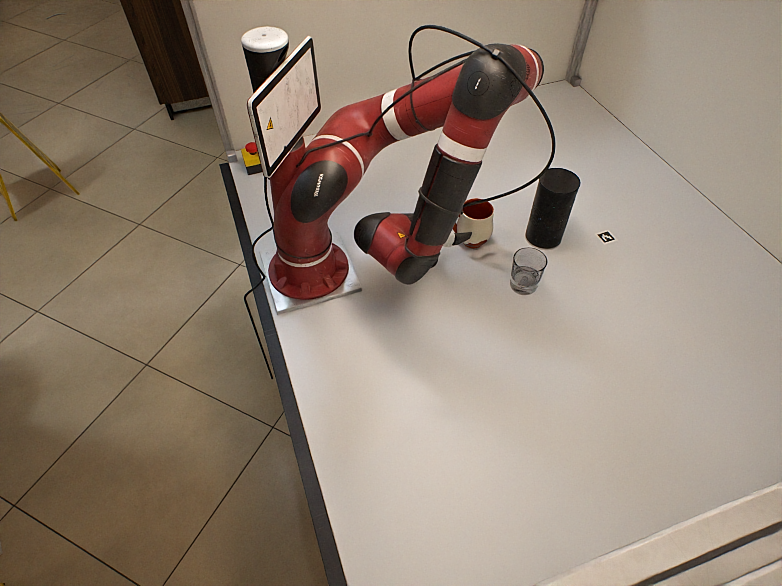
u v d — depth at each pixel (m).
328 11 1.567
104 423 1.988
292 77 1.033
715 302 1.363
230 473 1.863
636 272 1.429
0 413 2.020
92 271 2.465
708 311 1.345
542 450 1.120
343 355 1.273
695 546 0.169
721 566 0.172
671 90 1.630
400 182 1.676
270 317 1.350
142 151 3.038
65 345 2.209
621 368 1.243
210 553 1.703
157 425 1.980
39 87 3.466
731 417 1.165
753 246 1.484
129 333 2.243
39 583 1.660
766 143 1.395
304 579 1.653
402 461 1.108
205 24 1.482
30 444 1.941
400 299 1.379
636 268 1.438
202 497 1.813
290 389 1.220
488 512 1.042
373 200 1.623
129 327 2.263
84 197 2.791
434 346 1.286
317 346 1.289
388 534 1.019
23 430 1.976
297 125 1.101
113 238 2.600
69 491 1.833
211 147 3.058
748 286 1.395
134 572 1.673
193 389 2.073
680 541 0.170
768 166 1.407
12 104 3.343
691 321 1.326
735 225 1.537
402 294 1.389
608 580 0.163
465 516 1.038
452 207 1.021
